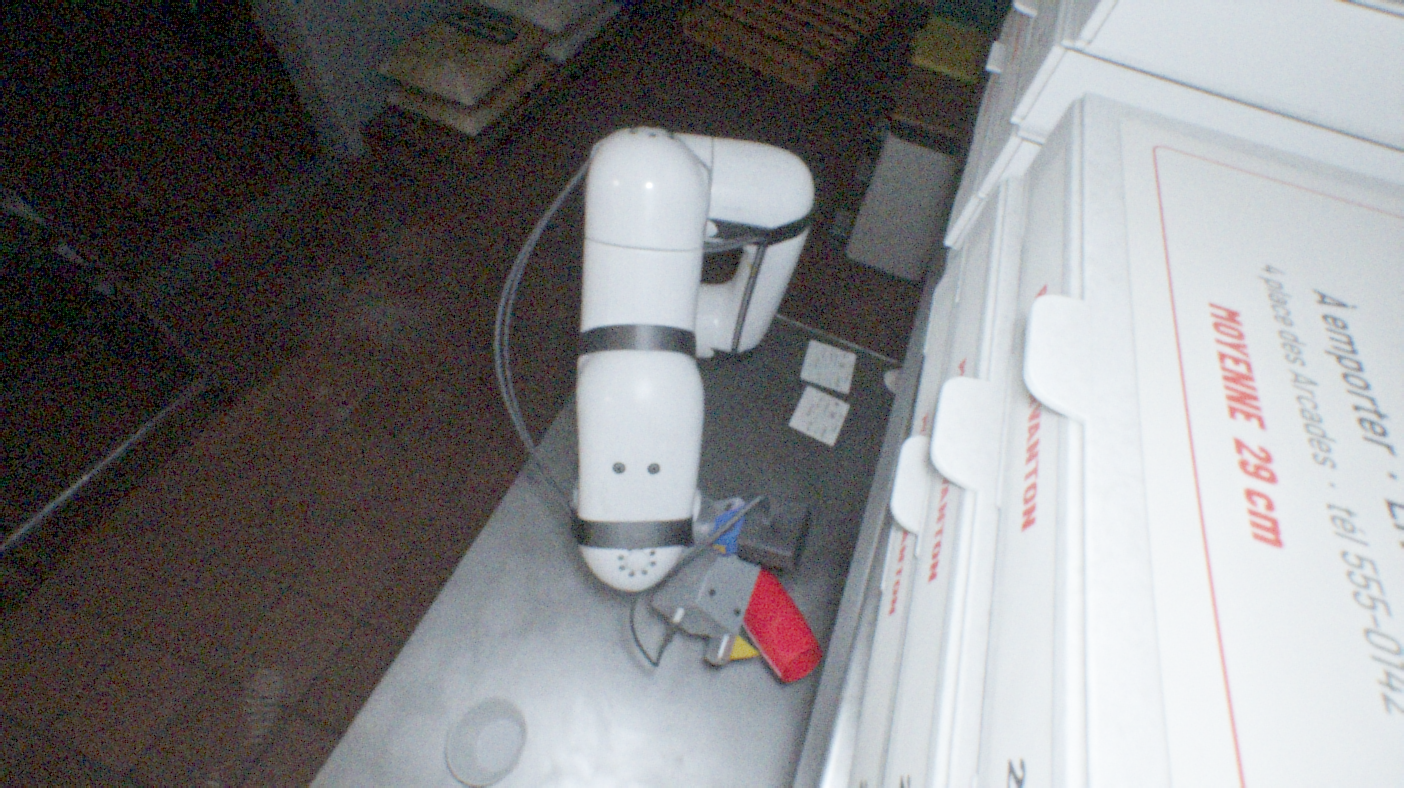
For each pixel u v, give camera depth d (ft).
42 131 7.334
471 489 5.573
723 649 1.574
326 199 7.374
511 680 2.161
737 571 1.594
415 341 6.403
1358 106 0.811
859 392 3.111
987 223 0.898
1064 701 0.374
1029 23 1.252
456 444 5.803
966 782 0.443
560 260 7.339
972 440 0.618
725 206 1.489
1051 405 0.496
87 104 7.700
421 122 7.942
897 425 0.988
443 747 2.023
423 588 5.036
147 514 5.074
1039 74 0.919
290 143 7.842
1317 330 0.583
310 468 5.475
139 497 5.141
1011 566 0.496
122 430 5.443
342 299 6.572
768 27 10.658
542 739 2.073
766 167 1.487
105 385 5.663
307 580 4.947
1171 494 0.452
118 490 5.151
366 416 5.839
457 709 2.089
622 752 2.084
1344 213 0.709
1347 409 0.528
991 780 0.413
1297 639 0.401
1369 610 0.420
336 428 5.727
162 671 4.482
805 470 2.811
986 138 1.226
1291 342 0.569
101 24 8.637
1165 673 0.376
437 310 6.667
